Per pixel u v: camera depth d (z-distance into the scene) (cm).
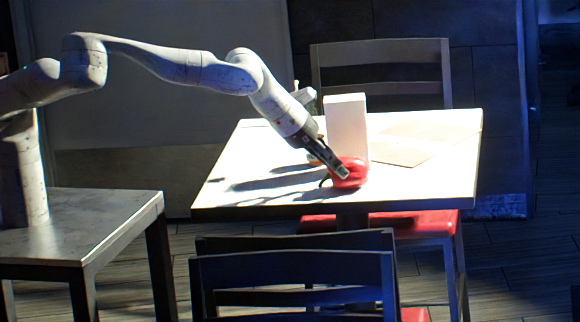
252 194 337.9
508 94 502.9
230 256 284.7
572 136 590.6
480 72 501.5
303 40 503.4
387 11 498.2
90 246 330.7
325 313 285.7
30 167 341.4
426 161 350.2
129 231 344.9
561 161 565.2
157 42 516.7
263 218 532.0
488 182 512.3
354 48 421.6
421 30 499.1
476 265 481.5
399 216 394.0
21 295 484.0
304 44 503.8
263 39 513.3
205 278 285.8
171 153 527.7
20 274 329.1
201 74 310.3
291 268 285.5
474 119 376.5
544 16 710.4
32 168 341.8
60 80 303.7
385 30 500.1
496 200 513.5
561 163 563.2
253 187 342.0
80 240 334.4
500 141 507.8
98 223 343.3
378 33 500.6
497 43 498.2
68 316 466.6
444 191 331.4
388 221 391.3
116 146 528.7
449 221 389.0
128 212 348.5
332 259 283.3
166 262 362.9
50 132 529.3
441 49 418.0
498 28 496.8
